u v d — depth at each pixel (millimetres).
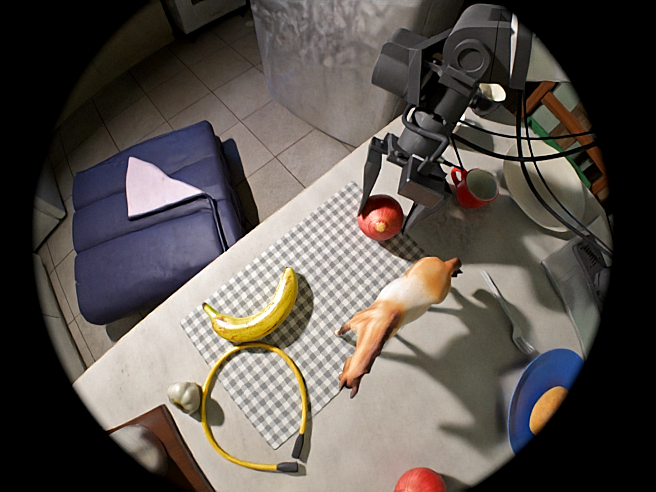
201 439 324
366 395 348
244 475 310
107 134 1395
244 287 391
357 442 328
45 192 1070
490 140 487
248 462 313
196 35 1673
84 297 857
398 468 317
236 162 1334
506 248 418
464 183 393
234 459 312
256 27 1030
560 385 340
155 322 372
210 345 364
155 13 1362
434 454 322
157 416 319
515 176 453
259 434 329
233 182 1260
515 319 381
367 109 1063
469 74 222
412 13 651
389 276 400
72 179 1300
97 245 930
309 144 1375
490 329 377
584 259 394
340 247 413
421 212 336
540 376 346
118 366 349
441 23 868
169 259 882
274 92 1351
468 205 408
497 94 475
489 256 413
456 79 234
